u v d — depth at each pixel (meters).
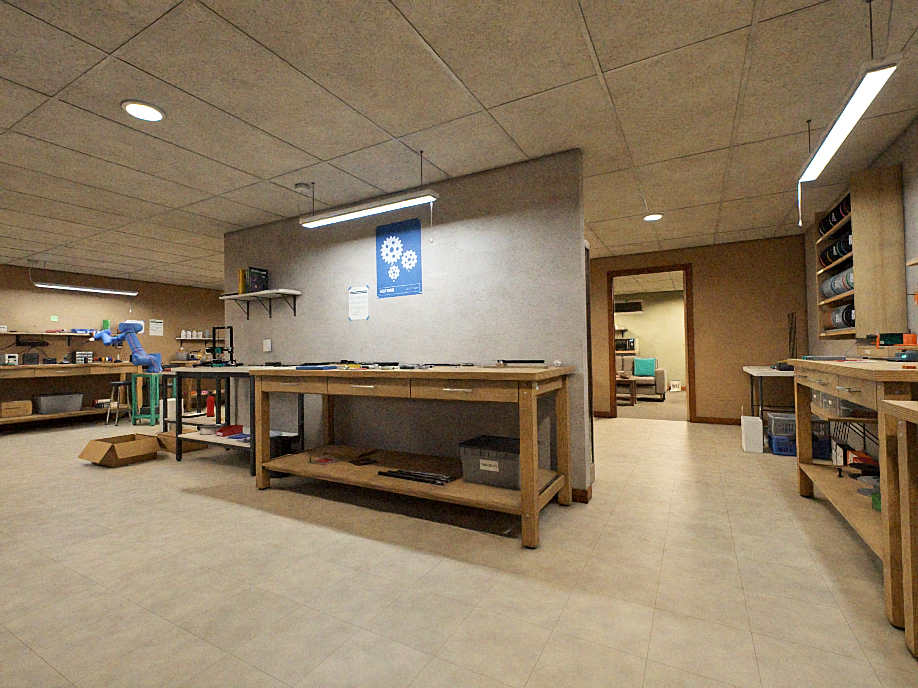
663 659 1.358
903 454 1.368
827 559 1.971
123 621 1.601
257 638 1.492
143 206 3.736
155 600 1.735
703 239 5.228
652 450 4.116
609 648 1.412
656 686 1.250
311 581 1.859
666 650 1.398
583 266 2.837
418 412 3.378
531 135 2.616
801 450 2.784
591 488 2.834
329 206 3.819
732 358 5.383
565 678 1.286
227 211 3.904
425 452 3.342
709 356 5.504
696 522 2.411
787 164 3.100
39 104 2.208
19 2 1.573
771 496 2.806
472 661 1.363
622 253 5.924
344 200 3.675
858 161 3.070
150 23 1.683
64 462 4.048
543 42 1.825
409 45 1.829
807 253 4.941
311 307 3.969
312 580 1.867
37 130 2.459
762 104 2.323
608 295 6.105
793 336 5.088
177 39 1.771
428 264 3.345
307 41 1.795
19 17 1.642
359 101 2.230
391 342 3.514
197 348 8.178
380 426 3.561
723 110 2.376
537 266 2.915
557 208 2.851
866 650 1.382
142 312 7.378
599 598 1.695
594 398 6.197
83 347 6.654
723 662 1.340
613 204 3.898
